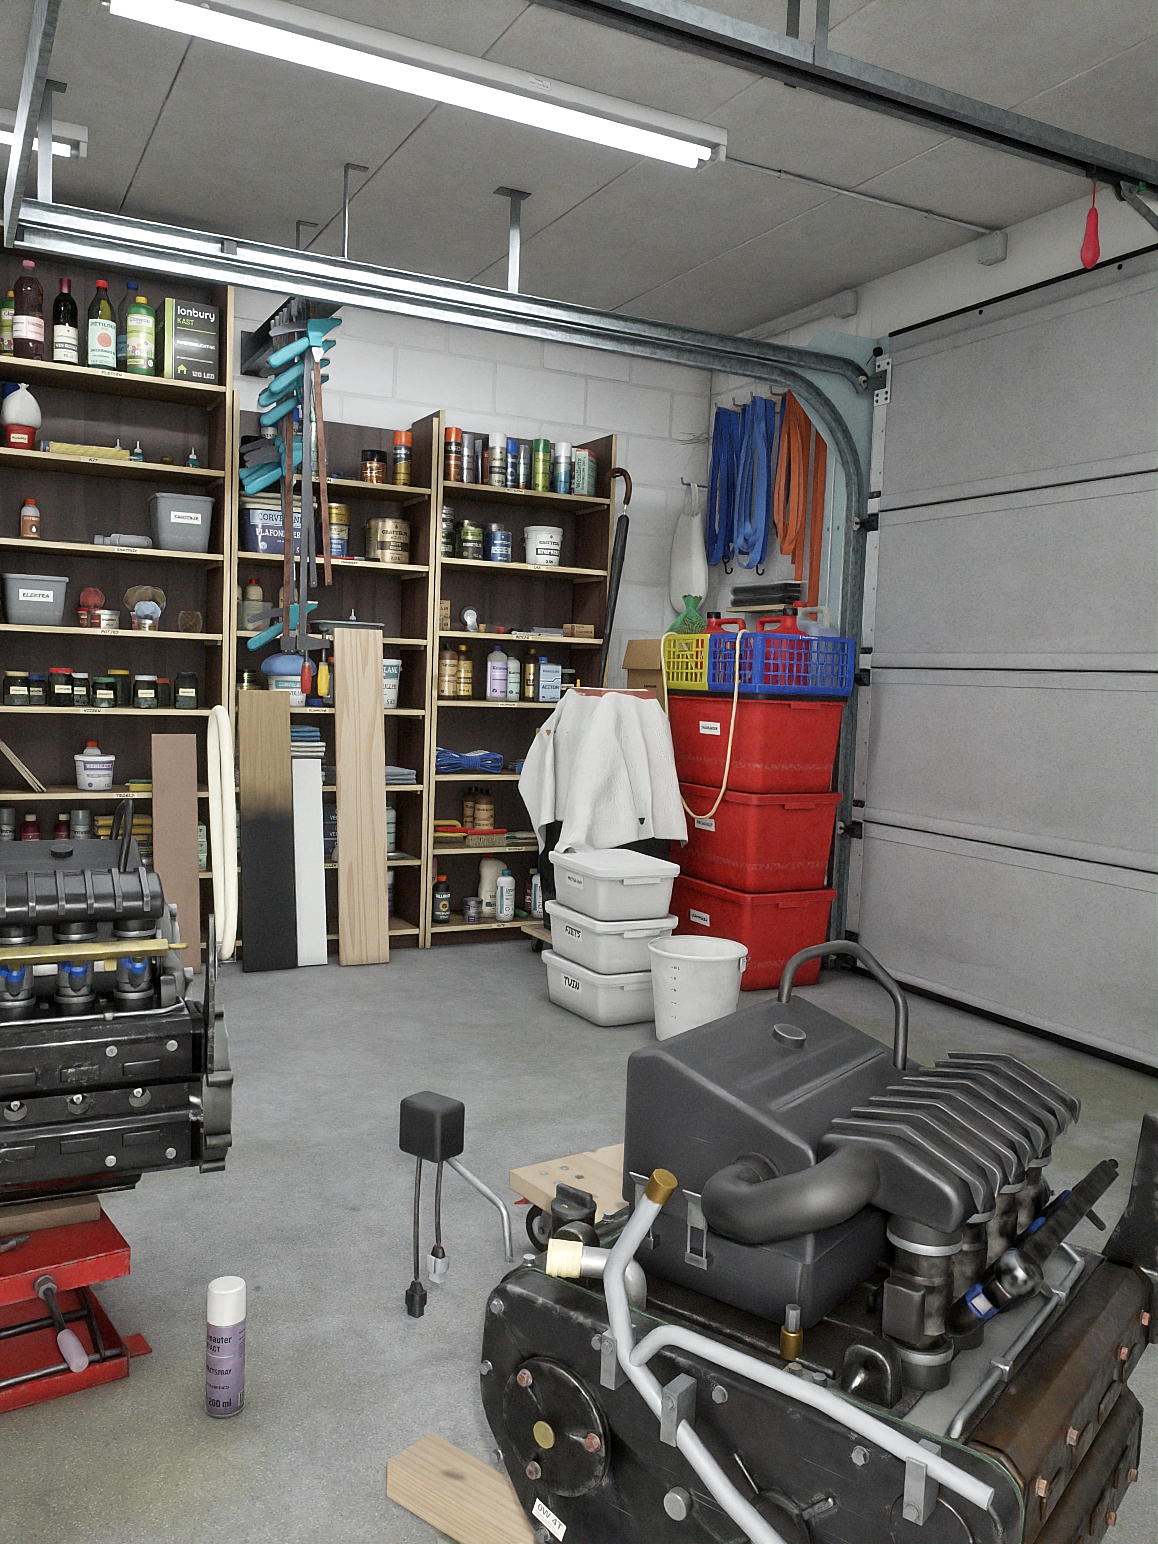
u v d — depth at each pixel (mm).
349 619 4532
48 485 4029
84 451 3827
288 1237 2172
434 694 4407
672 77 2896
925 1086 1081
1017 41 2680
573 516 4921
